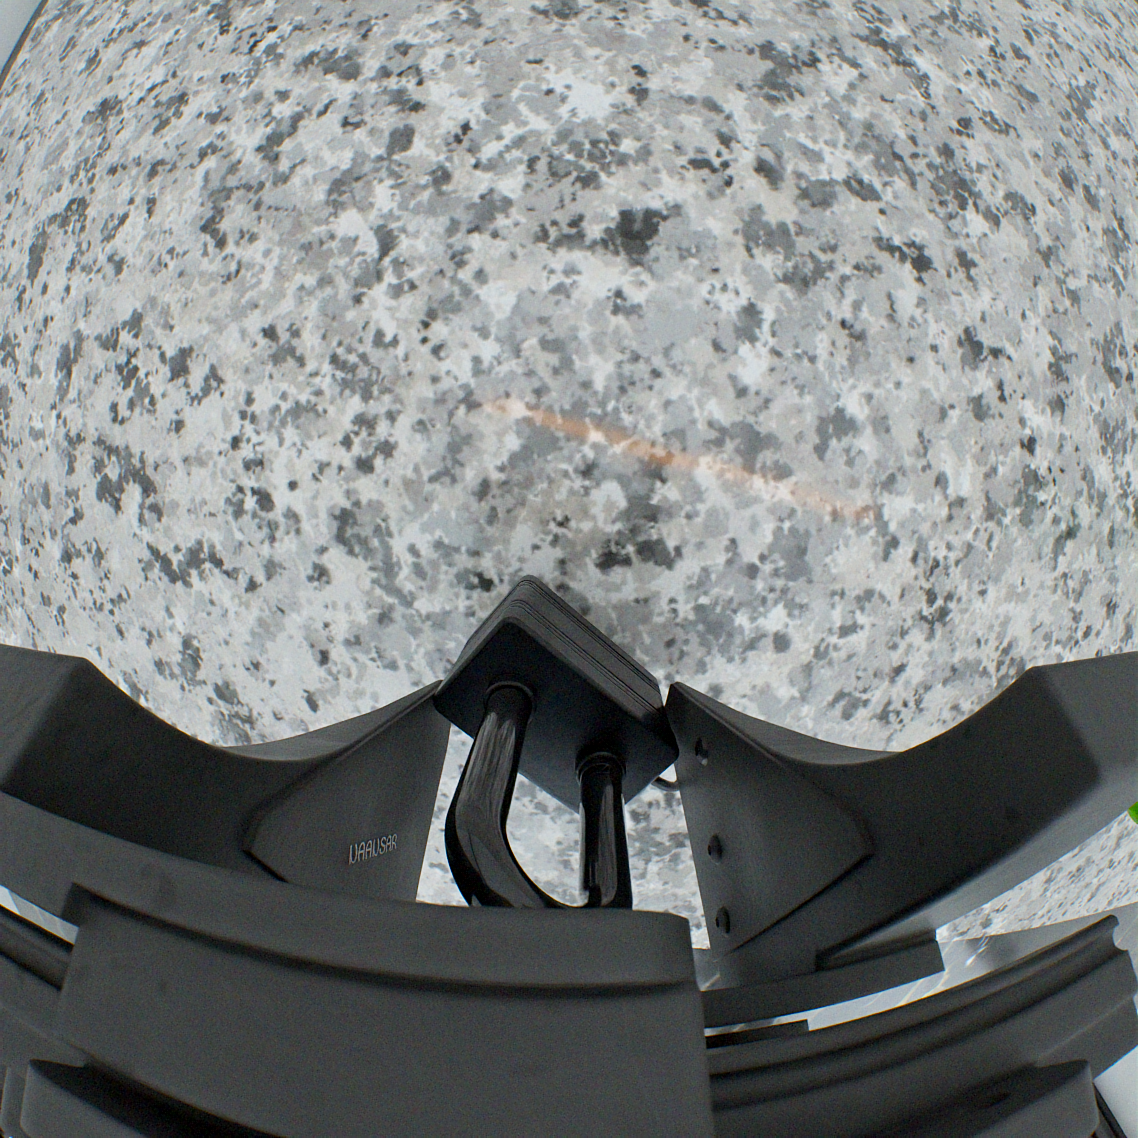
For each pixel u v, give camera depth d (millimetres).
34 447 150
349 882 68
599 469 151
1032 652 163
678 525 155
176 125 122
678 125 127
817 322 140
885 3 107
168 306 140
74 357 143
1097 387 138
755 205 132
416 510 155
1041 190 122
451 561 158
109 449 151
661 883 186
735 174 130
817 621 161
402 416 149
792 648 163
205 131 124
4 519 158
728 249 136
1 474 153
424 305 141
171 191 129
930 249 132
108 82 112
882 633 161
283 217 134
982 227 128
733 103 124
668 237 136
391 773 90
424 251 137
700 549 156
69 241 131
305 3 111
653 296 140
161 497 155
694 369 144
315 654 166
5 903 226
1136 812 159
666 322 142
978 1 99
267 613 164
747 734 85
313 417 149
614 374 145
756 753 78
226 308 141
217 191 130
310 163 129
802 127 125
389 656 166
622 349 144
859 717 168
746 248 136
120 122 119
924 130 121
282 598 162
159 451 151
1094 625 160
